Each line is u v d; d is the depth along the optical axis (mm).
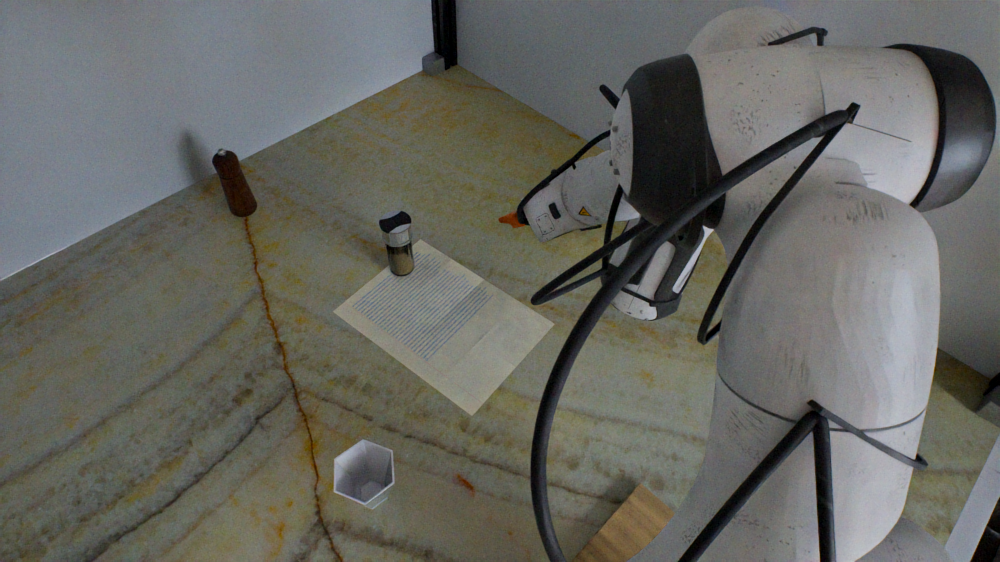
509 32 1313
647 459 860
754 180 340
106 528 784
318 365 946
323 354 959
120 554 764
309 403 904
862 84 339
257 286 1044
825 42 865
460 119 1359
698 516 390
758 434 337
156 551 767
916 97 337
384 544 779
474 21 1374
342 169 1243
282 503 809
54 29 897
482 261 1091
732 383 348
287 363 947
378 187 1210
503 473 842
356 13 1258
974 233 859
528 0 1225
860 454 314
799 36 413
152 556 763
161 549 769
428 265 1082
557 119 1351
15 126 930
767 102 341
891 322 292
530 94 1371
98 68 969
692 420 900
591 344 982
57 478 824
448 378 936
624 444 874
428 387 926
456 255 1099
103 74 979
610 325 1007
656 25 1047
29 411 886
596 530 796
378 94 1414
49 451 848
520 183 1227
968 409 921
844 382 302
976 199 833
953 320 948
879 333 293
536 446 277
